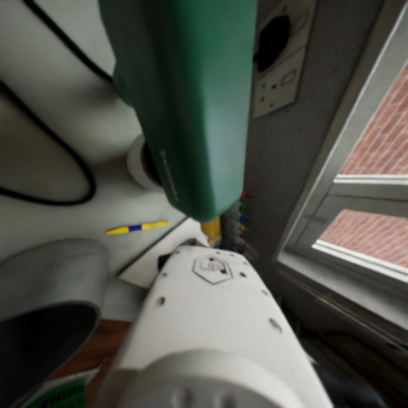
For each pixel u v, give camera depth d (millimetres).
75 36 102
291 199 319
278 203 357
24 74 90
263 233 494
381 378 429
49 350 95
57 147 112
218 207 60
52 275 89
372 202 267
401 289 317
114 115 136
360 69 144
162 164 62
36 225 115
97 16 108
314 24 157
